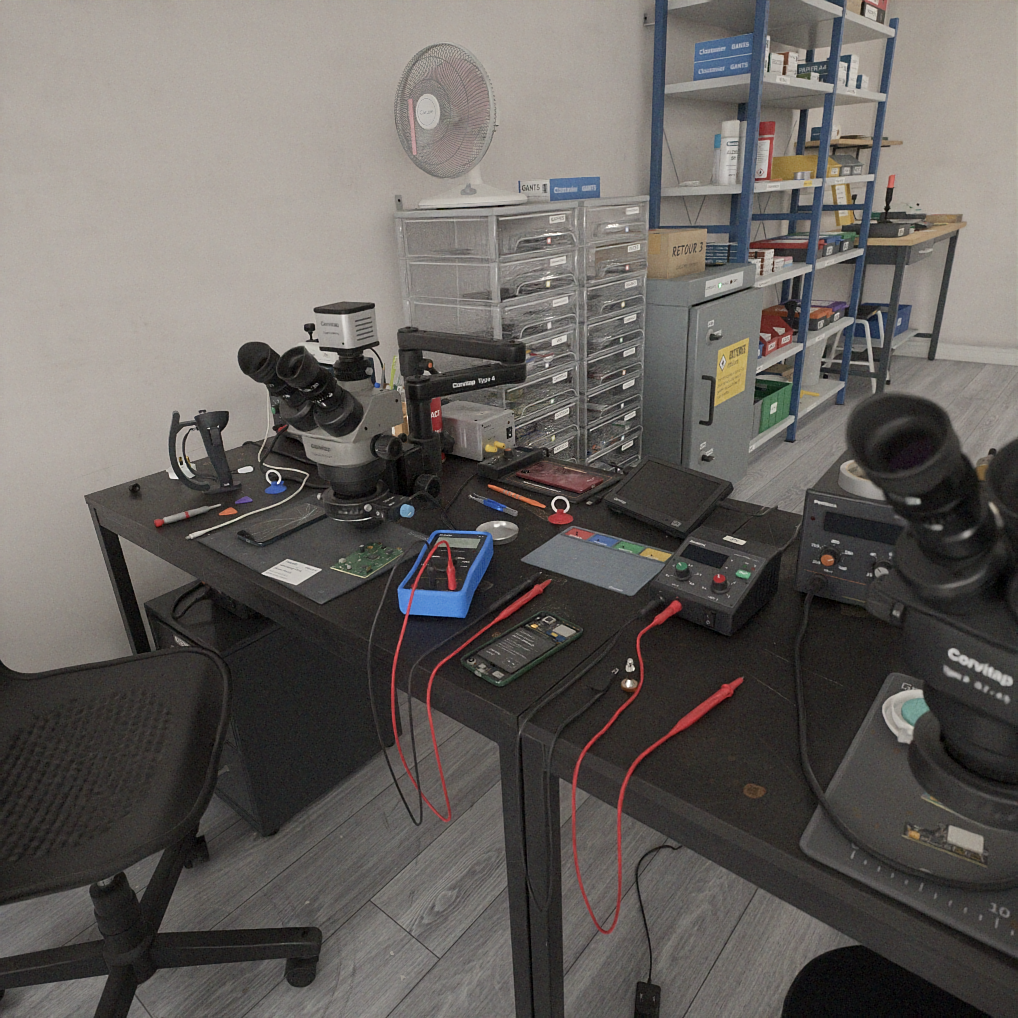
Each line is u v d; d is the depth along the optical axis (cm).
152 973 122.7
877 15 330.3
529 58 231.9
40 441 149.4
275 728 150.5
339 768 167.9
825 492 90.4
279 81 170.9
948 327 506.4
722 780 68.2
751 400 287.5
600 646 89.1
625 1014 120.4
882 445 38.0
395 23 191.3
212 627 144.2
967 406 409.9
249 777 148.6
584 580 103.4
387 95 194.4
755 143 262.5
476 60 171.6
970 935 53.2
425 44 200.1
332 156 186.0
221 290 171.5
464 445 150.1
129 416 161.9
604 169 275.4
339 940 134.9
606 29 257.8
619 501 123.4
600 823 156.5
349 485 100.1
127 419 161.7
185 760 107.8
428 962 130.2
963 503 37.3
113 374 157.3
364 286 202.7
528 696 80.8
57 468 153.0
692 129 317.6
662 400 255.1
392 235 206.2
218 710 119.0
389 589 104.2
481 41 215.1
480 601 99.9
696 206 335.6
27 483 149.3
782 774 68.5
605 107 267.3
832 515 90.5
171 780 103.6
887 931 57.0
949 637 43.9
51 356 147.4
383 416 97.4
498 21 218.4
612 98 269.3
